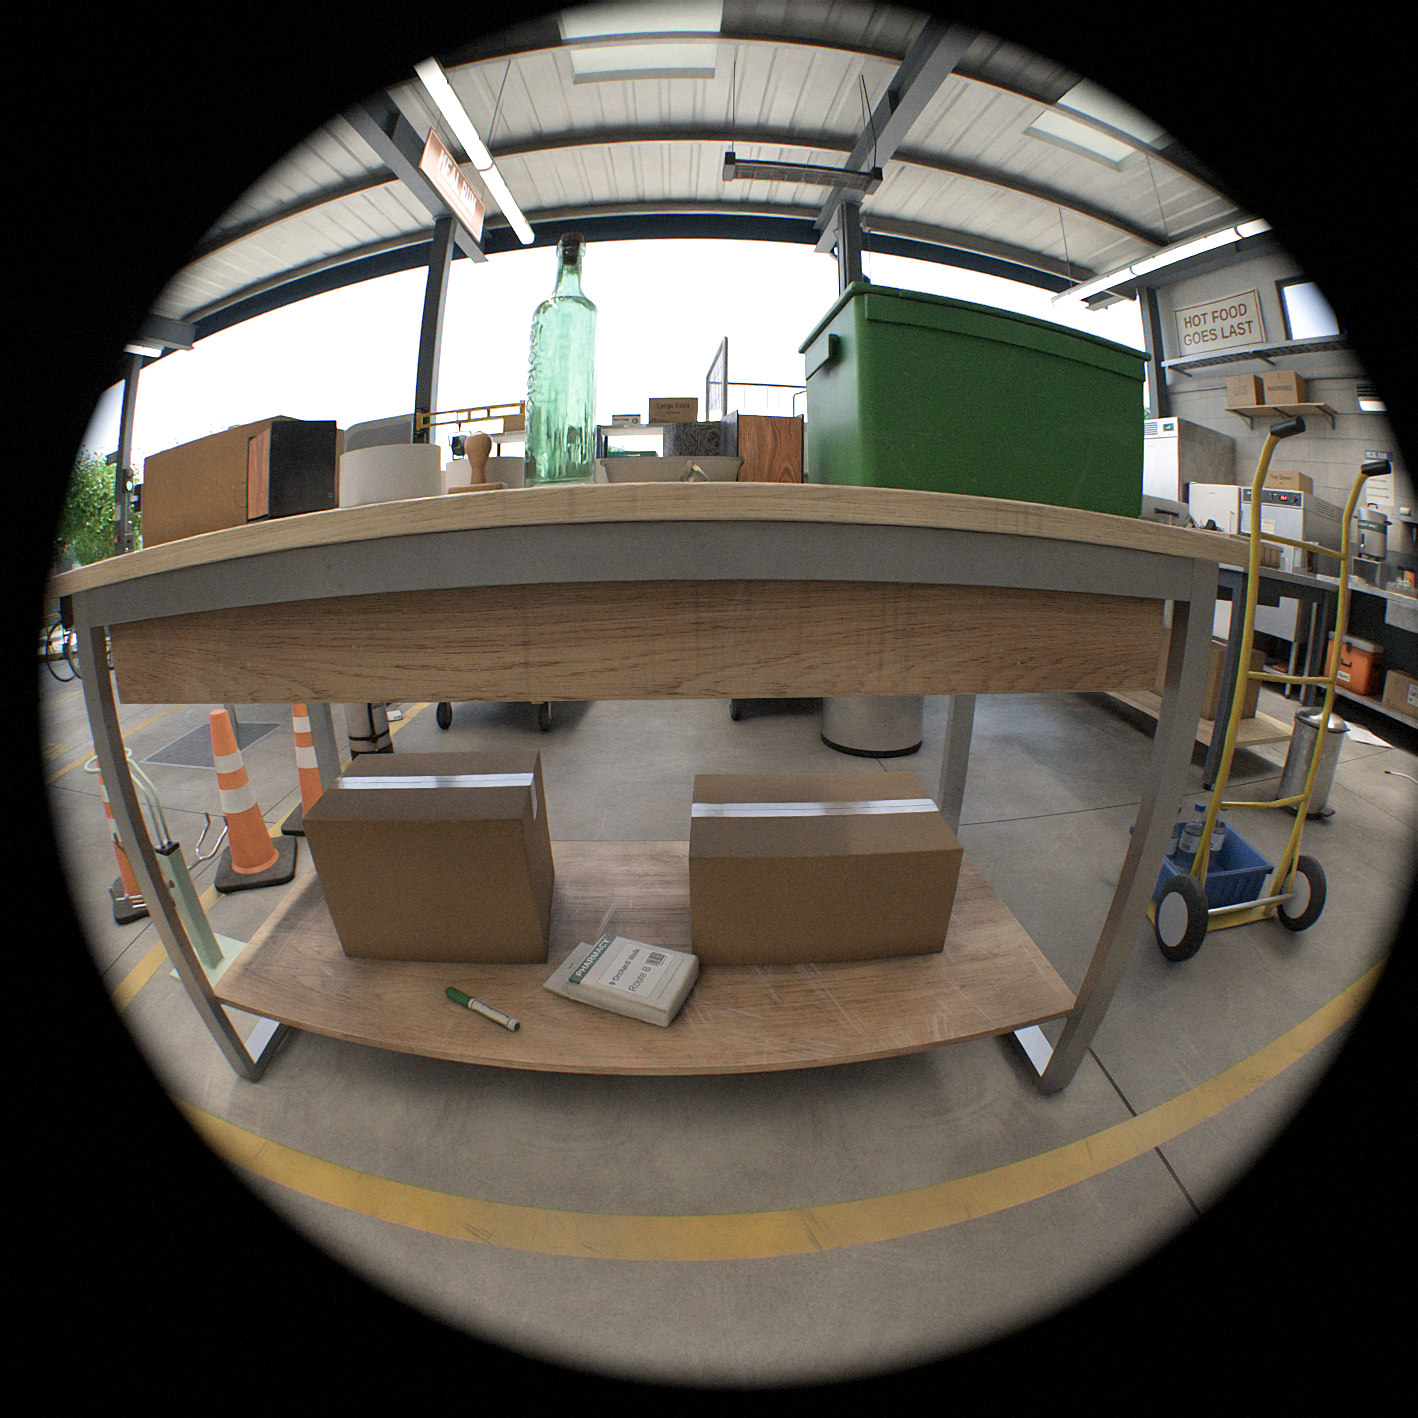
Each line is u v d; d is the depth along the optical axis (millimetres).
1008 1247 514
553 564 511
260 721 2524
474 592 534
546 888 1008
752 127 3398
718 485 473
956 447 576
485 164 2289
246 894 1203
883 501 487
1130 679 617
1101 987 720
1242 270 3146
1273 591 1706
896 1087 863
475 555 502
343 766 2078
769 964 921
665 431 813
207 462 537
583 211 4724
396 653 540
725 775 1145
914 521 493
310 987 732
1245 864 1226
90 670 468
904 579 541
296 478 468
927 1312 435
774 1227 605
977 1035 743
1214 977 965
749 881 876
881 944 917
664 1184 678
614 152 3707
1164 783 633
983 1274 479
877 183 2663
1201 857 1070
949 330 534
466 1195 599
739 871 871
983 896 1080
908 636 581
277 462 444
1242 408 3472
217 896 1158
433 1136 695
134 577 423
